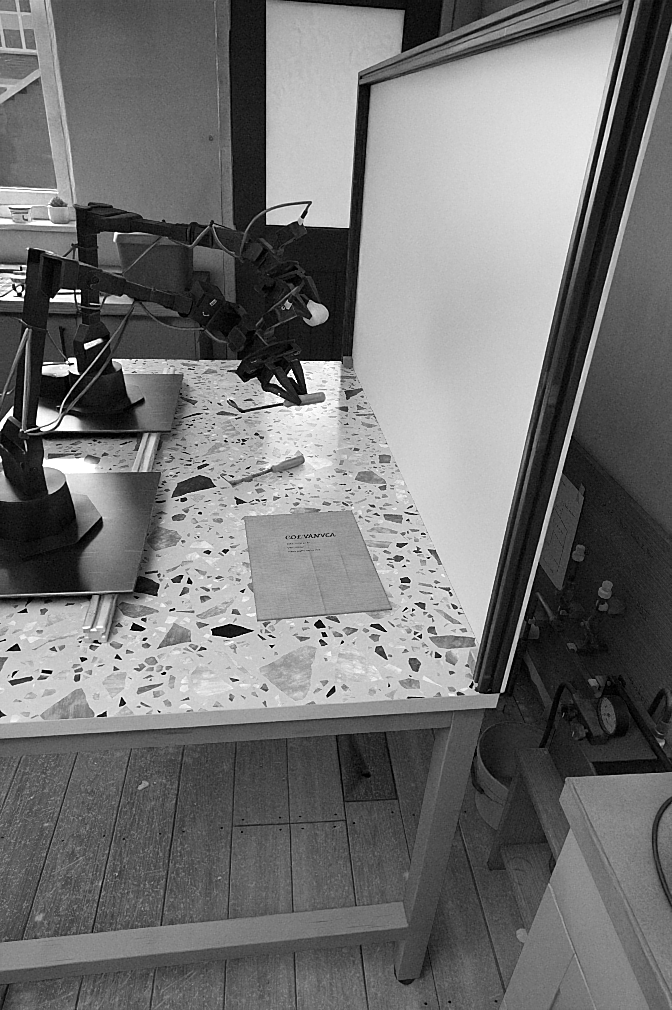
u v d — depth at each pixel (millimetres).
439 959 1326
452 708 867
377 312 1622
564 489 1711
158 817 1563
